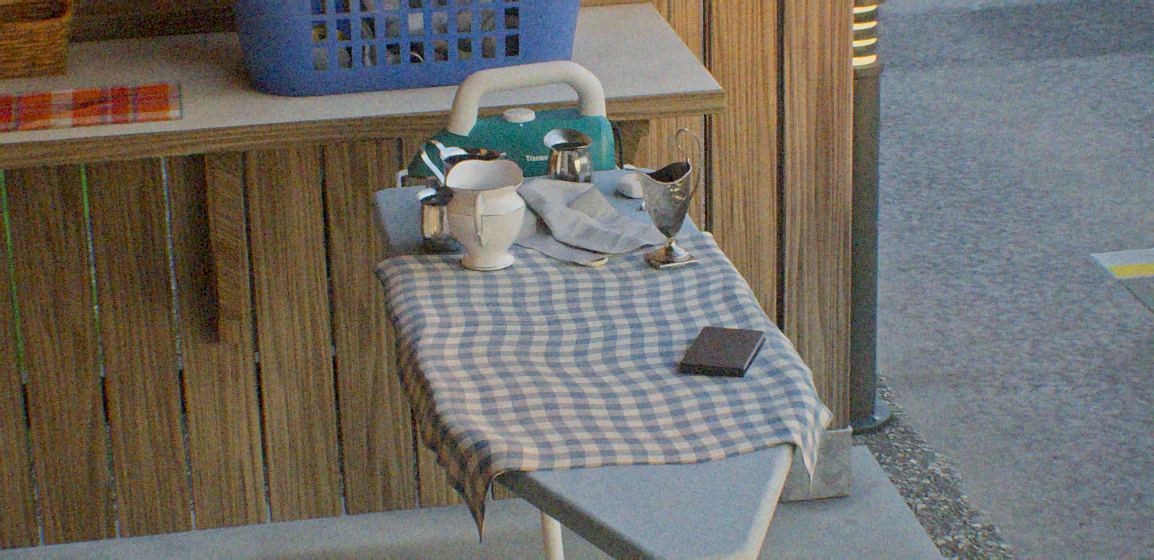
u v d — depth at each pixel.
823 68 4.162
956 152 6.243
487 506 4.426
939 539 4.273
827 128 4.198
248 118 3.512
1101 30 7.266
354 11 3.555
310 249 4.110
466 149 3.168
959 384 4.889
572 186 3.172
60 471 4.160
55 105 3.594
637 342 2.743
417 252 3.031
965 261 5.523
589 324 2.796
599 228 3.076
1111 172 6.067
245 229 4.082
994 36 7.236
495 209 2.926
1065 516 4.342
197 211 4.056
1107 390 4.844
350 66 3.710
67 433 4.140
